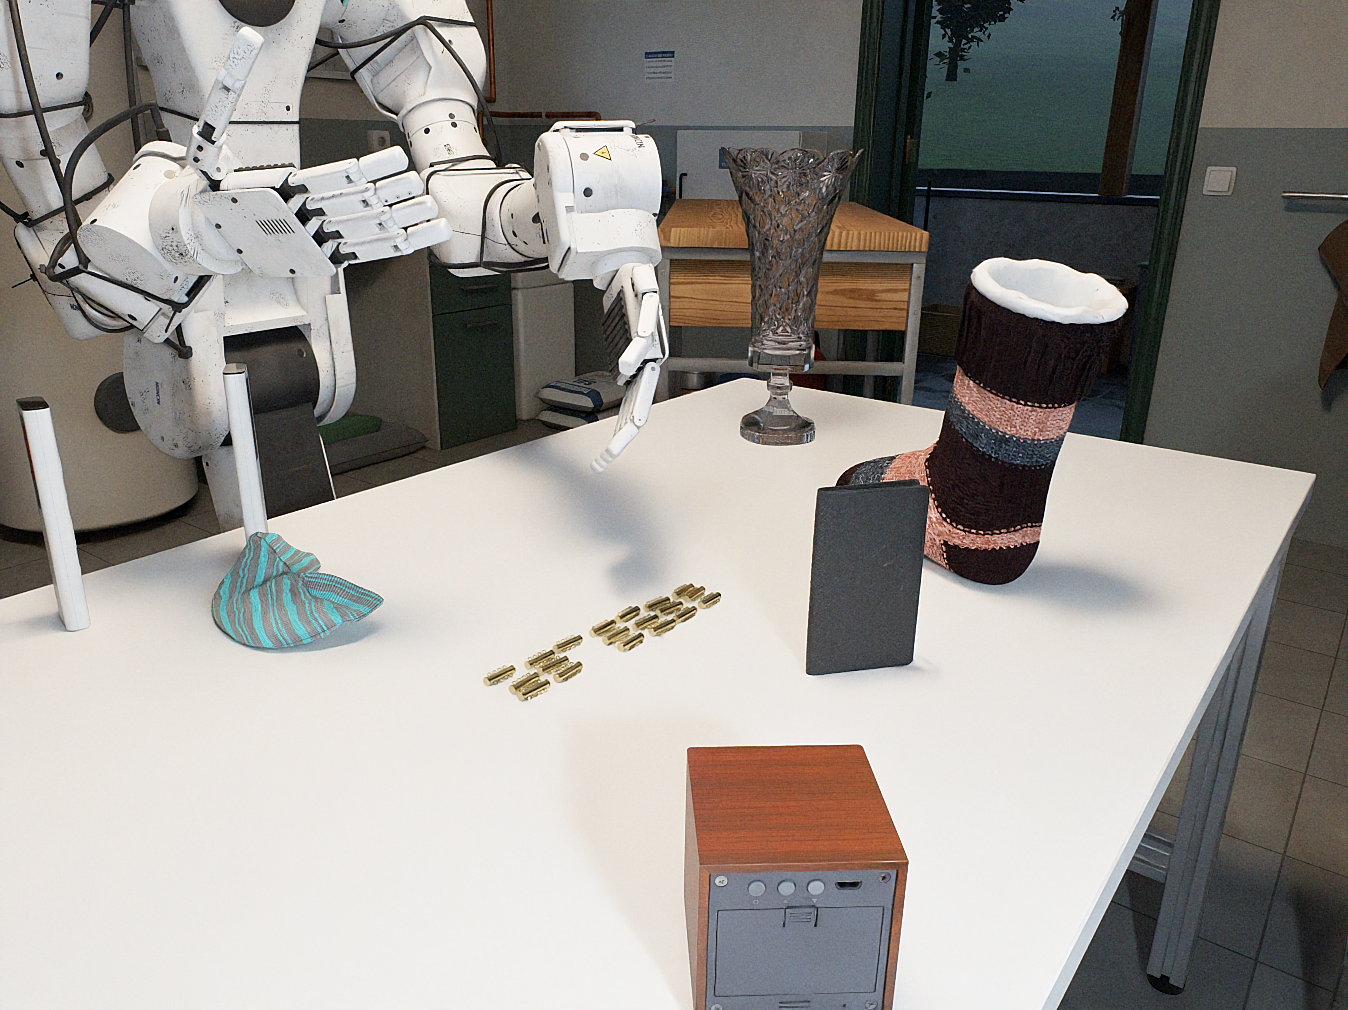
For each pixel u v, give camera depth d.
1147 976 1.474
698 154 3.845
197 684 0.709
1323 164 2.878
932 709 0.692
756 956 0.428
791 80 3.764
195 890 0.515
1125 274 5.568
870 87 3.579
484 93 4.483
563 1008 0.449
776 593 0.868
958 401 0.841
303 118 3.817
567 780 0.609
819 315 1.955
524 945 0.483
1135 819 0.582
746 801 0.450
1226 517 1.067
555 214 0.838
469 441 4.027
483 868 0.534
